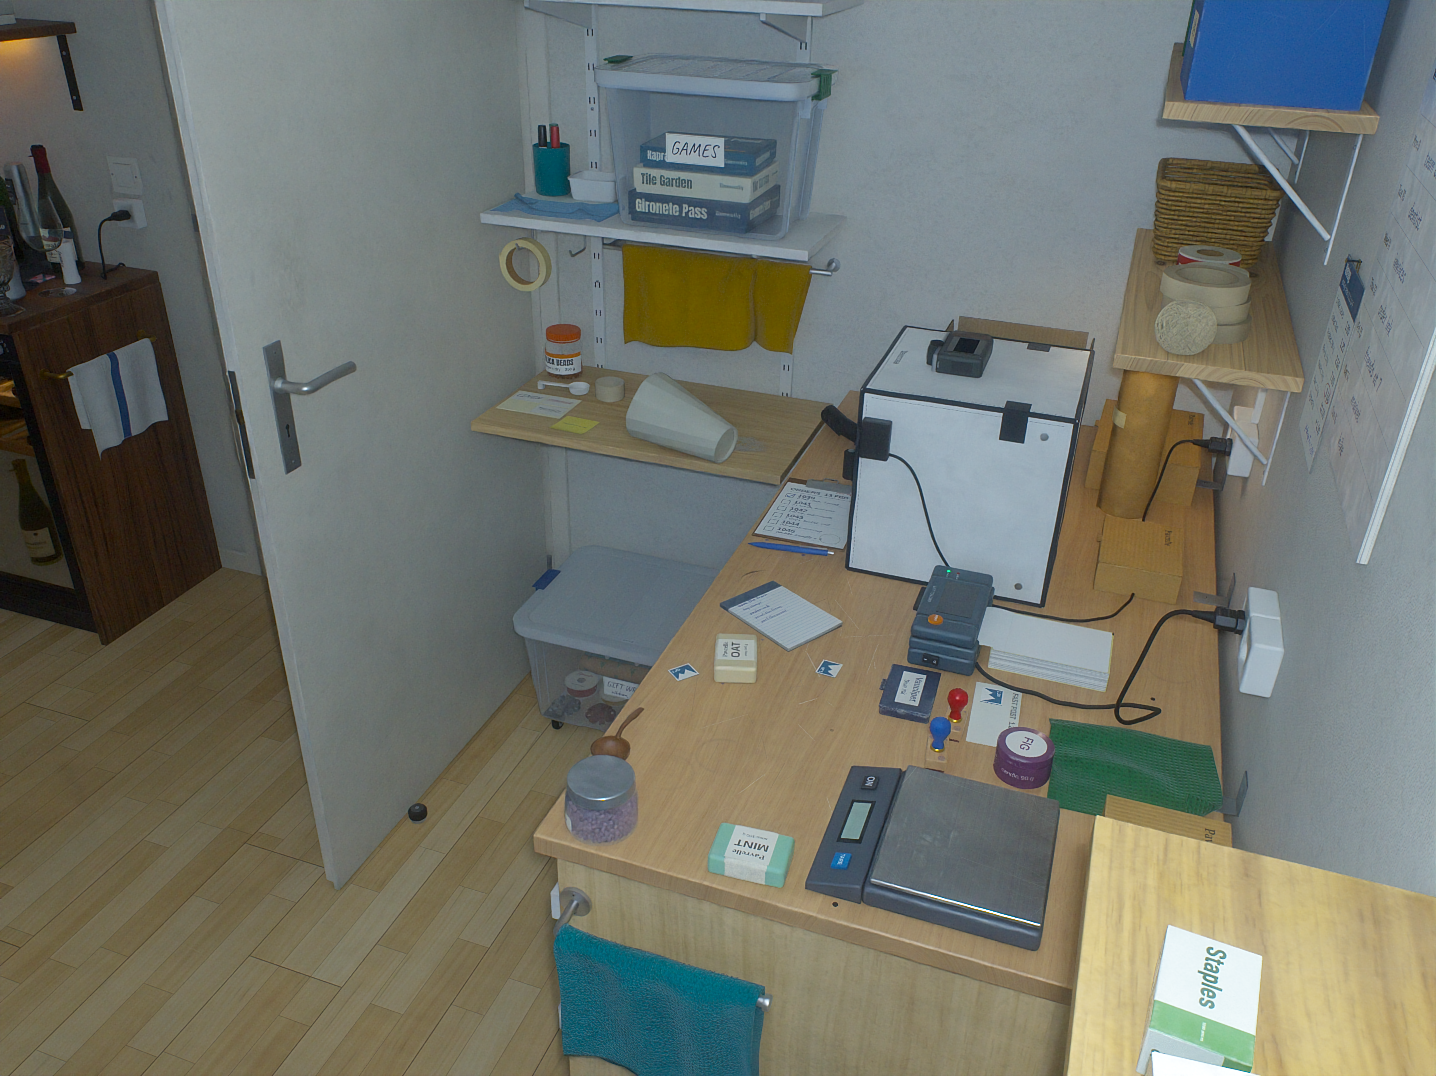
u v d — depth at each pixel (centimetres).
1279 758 117.5
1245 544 168.2
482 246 236.2
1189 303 150.5
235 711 280.3
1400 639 84.6
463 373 238.3
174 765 262.7
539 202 232.3
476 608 262.4
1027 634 159.5
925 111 217.2
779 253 208.1
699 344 245.3
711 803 132.8
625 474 277.6
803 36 215.3
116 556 300.4
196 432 319.8
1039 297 225.6
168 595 320.5
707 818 130.7
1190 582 178.7
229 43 162.5
